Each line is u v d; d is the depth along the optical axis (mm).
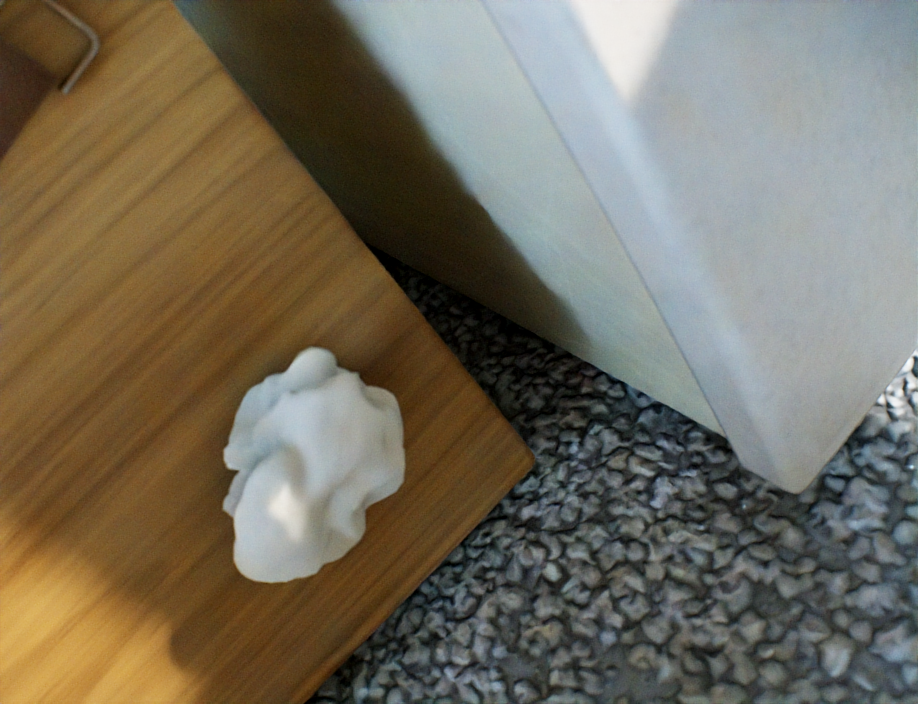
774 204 178
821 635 212
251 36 298
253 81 347
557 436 306
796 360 201
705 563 245
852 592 216
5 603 198
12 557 196
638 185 160
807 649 213
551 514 283
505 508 296
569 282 250
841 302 203
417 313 238
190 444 213
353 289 224
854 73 179
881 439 240
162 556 218
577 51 141
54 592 205
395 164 289
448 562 293
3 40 158
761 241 179
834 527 231
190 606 228
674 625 236
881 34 180
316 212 211
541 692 244
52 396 190
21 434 189
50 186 176
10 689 206
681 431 281
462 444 260
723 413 217
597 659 242
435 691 261
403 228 349
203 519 222
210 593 230
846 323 208
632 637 241
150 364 201
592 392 311
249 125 195
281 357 219
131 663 223
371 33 215
